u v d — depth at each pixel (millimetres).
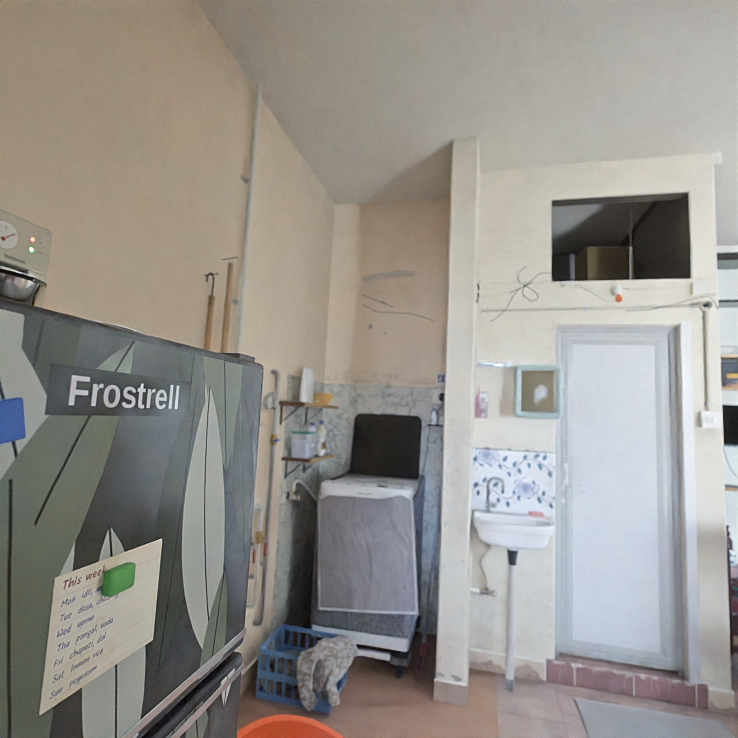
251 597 2382
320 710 2185
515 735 2088
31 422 339
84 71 1331
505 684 2443
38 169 1201
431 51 2020
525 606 2610
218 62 1989
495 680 2526
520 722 2180
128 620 437
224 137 2047
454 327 2517
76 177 1313
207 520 561
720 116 2347
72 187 1301
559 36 1909
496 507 2676
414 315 3305
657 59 2004
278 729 1360
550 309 2748
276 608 2672
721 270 3997
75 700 382
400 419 3177
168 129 1687
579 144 2637
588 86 2183
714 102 2249
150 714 467
